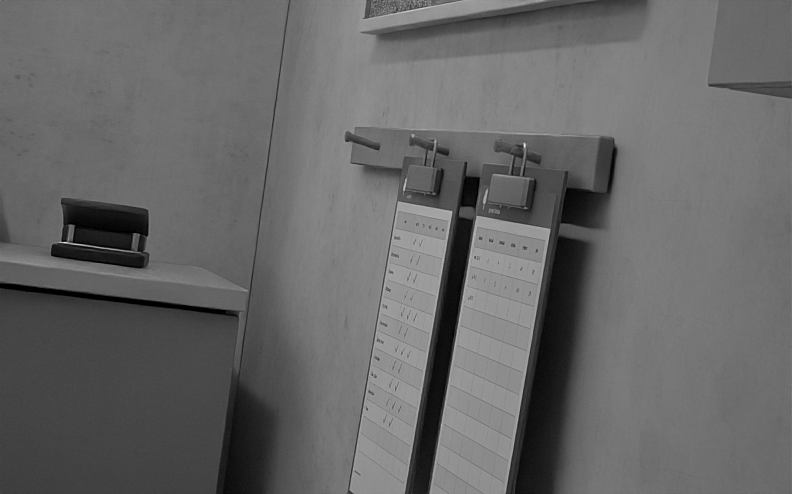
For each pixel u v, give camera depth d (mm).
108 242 2821
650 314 1478
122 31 2982
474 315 1778
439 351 2005
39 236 2974
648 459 1447
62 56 2967
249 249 3034
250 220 3032
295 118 2869
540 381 1697
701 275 1396
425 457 2006
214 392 2631
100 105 2981
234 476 2975
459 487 1741
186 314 2619
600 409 1553
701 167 1421
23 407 2585
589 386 1582
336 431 2387
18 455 2586
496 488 1644
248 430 2915
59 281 2573
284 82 2985
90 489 2606
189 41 3001
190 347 2622
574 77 1711
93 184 2985
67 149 2975
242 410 2979
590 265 1615
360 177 2432
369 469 2043
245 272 3034
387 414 2009
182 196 3011
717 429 1338
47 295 2583
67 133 2974
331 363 2457
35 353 2584
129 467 2614
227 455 3043
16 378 2581
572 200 1676
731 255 1352
